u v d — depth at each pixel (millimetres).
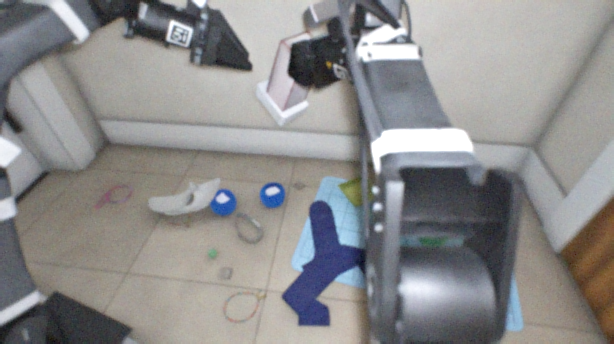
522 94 746
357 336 582
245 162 946
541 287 643
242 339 583
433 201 204
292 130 908
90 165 952
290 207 813
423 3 649
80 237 760
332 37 485
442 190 211
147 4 497
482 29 666
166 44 545
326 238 735
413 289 202
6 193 379
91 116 970
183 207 794
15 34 350
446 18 661
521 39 668
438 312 199
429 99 281
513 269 192
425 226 210
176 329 599
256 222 756
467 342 208
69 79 883
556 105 753
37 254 728
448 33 680
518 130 810
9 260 401
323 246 720
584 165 659
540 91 736
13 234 398
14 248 403
